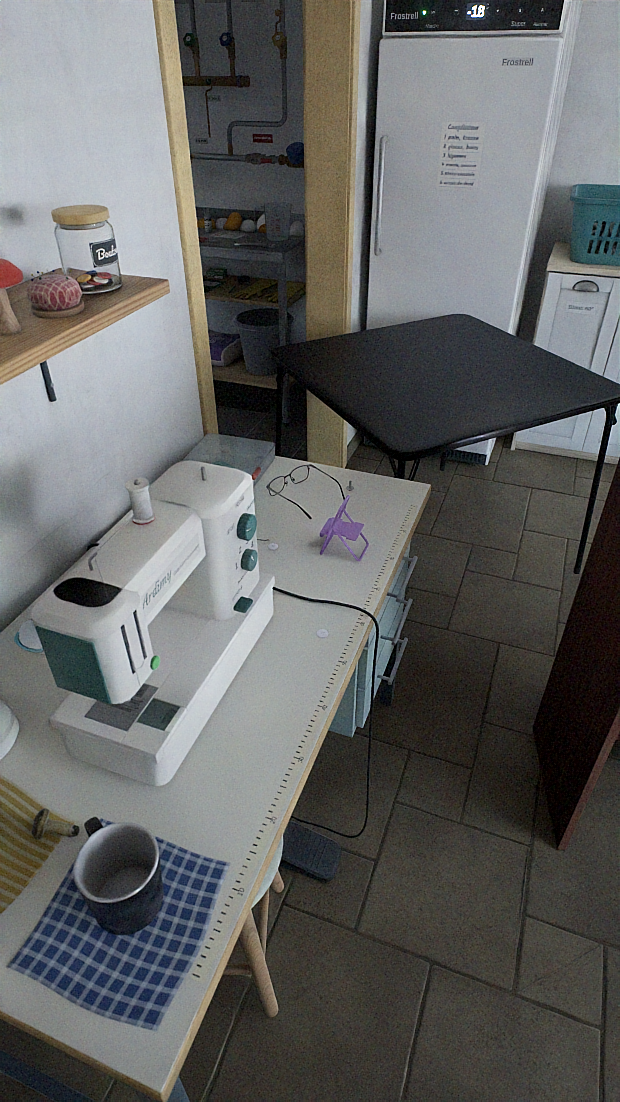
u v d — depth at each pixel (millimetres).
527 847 1615
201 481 981
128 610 766
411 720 1921
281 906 1510
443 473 3026
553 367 2154
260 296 3247
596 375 2100
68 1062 1279
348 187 2336
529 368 2149
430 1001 1357
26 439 1132
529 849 1612
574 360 2835
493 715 1933
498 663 2095
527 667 2081
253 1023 1328
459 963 1412
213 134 3221
